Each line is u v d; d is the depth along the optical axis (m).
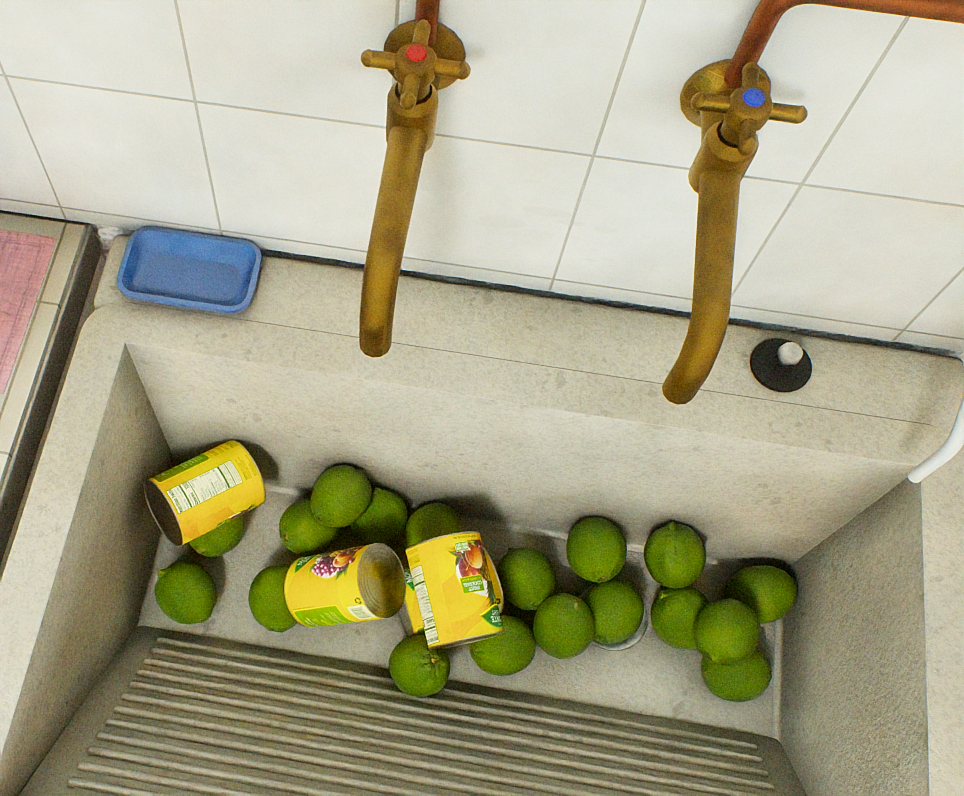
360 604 0.938
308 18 0.651
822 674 0.932
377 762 0.885
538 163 0.735
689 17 0.598
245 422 0.973
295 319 0.874
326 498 0.989
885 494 0.870
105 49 0.708
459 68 0.590
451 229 0.824
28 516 0.810
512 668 0.993
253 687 0.972
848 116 0.645
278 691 0.971
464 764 0.898
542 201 0.773
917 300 0.801
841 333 0.859
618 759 0.931
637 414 0.837
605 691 1.024
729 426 0.832
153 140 0.789
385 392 0.866
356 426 0.937
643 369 0.852
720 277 0.585
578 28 0.620
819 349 0.857
